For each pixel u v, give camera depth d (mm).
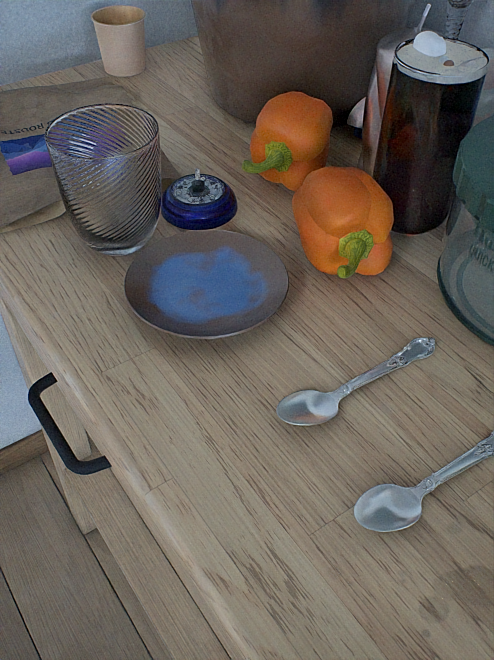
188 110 726
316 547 366
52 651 1118
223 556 362
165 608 944
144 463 404
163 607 945
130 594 1187
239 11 604
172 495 388
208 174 634
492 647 329
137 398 439
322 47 611
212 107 731
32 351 911
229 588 349
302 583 351
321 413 430
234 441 416
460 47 493
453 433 421
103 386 447
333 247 494
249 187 619
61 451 541
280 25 598
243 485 393
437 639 332
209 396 441
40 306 502
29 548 1248
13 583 1200
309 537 370
